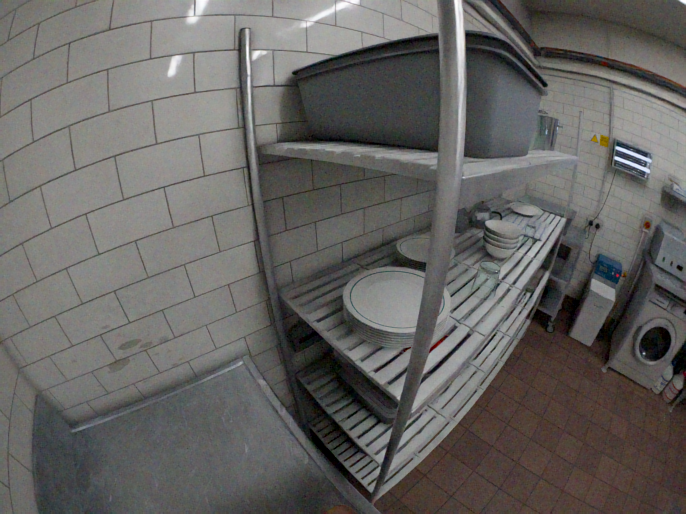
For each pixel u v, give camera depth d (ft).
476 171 0.854
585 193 5.607
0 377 0.675
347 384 2.982
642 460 1.843
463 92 0.636
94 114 1.114
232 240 2.202
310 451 1.745
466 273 2.800
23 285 1.031
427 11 2.426
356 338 2.043
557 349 5.634
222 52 1.508
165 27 1.140
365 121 1.546
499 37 0.739
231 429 1.906
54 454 0.892
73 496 0.749
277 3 1.526
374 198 3.090
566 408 4.041
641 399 3.215
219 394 2.224
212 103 1.653
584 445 3.073
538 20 4.309
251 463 1.644
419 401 1.509
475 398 4.190
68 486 0.784
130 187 1.503
